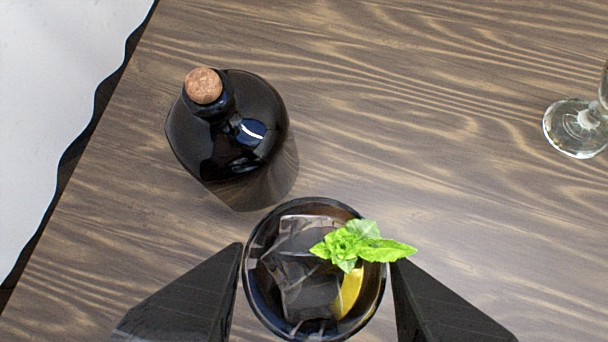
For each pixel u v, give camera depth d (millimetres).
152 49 549
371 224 148
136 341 106
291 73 525
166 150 506
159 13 565
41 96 443
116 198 492
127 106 527
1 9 385
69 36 461
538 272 437
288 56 532
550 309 426
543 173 467
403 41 527
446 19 532
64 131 497
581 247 441
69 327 453
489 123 488
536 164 470
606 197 454
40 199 479
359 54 526
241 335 438
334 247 145
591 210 451
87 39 480
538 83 498
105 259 472
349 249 143
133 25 554
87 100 517
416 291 138
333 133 498
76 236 482
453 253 448
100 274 467
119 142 513
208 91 286
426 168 477
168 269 464
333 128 499
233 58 537
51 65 452
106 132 518
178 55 544
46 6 419
